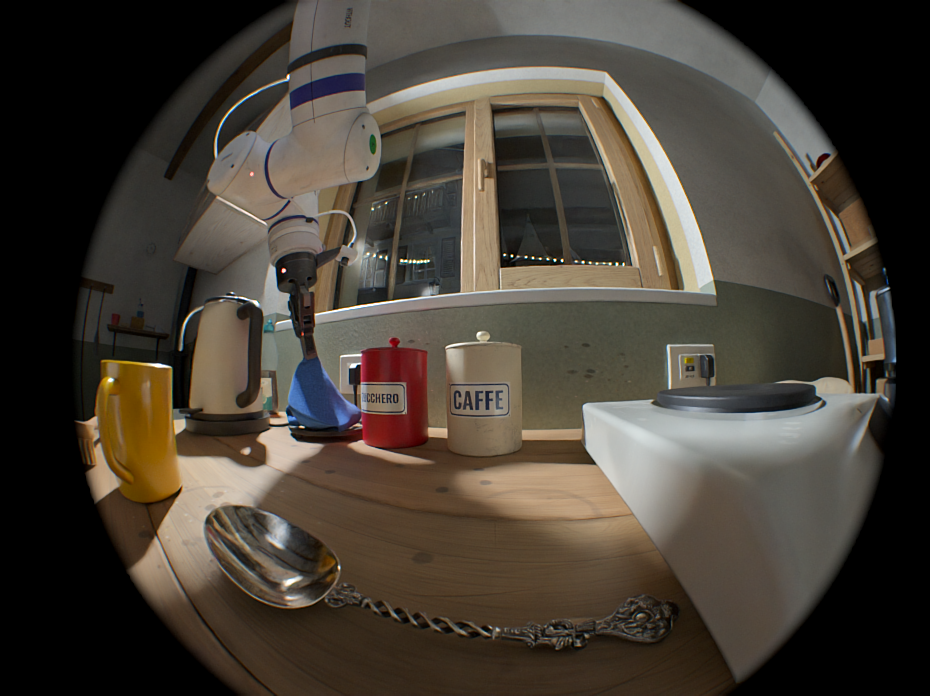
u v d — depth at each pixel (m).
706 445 0.069
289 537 0.078
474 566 0.095
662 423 0.119
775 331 0.327
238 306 0.281
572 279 0.553
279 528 0.079
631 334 0.408
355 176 0.233
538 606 0.066
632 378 0.404
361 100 0.166
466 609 0.066
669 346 0.385
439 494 0.178
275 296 0.583
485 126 0.627
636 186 0.548
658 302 0.401
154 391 0.064
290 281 0.319
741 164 0.333
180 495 0.070
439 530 0.127
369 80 0.656
